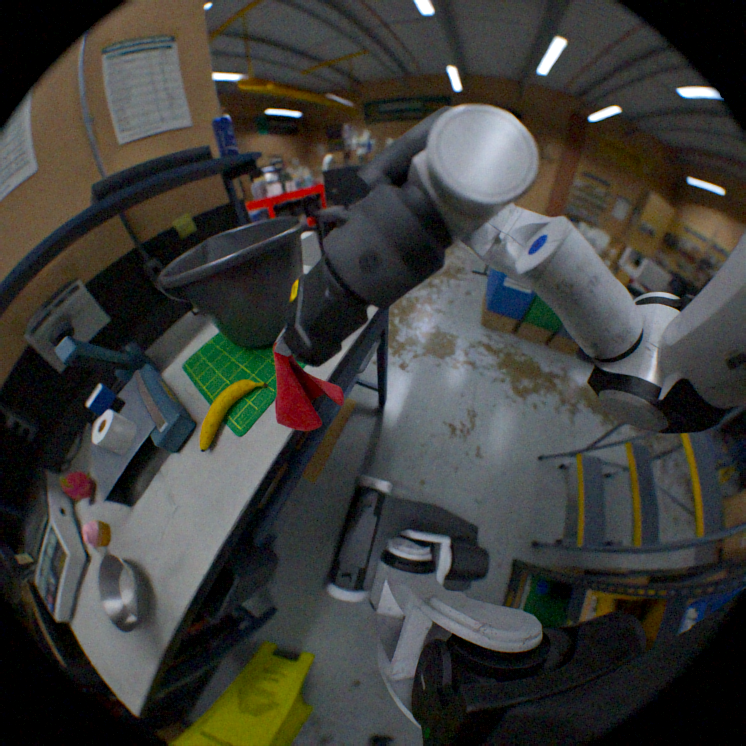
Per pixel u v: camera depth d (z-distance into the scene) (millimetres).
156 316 509
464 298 2111
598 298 100
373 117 3534
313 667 354
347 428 1229
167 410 277
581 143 1881
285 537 818
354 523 739
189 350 471
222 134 314
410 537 597
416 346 1654
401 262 128
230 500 242
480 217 104
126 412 263
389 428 1218
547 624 282
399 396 1361
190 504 228
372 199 115
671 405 60
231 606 375
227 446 300
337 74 2207
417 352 1611
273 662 305
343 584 557
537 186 3351
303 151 4695
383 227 115
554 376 1379
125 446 207
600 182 2275
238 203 595
